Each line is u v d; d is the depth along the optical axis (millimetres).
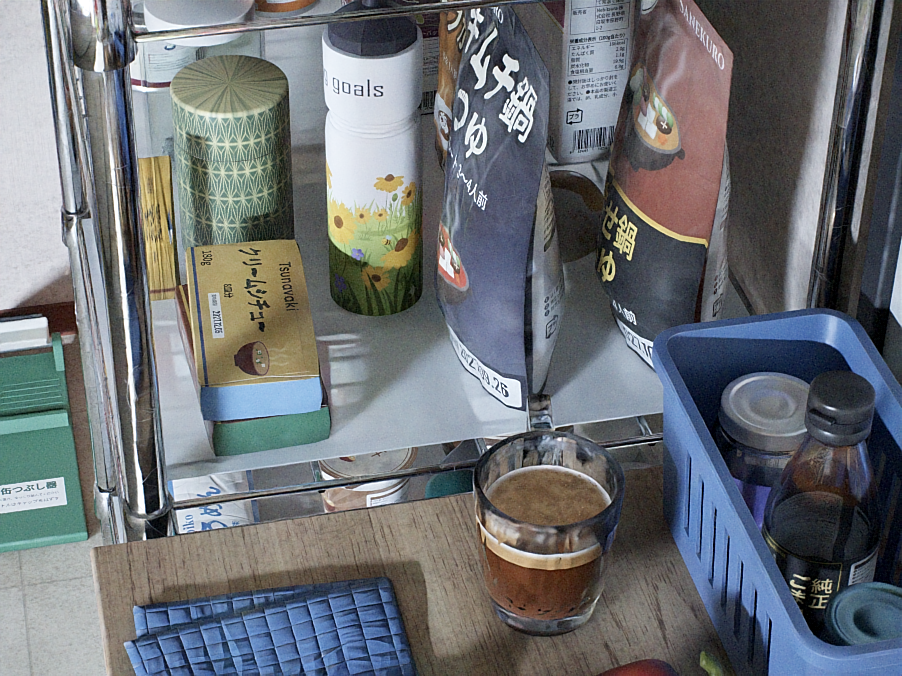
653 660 1040
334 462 1704
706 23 1223
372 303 1401
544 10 1528
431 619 1157
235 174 1402
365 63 1297
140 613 1151
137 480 1232
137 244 1138
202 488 1743
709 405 1199
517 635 1148
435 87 1600
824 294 1267
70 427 2636
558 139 1547
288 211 1450
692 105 1249
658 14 1301
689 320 1331
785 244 1412
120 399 1200
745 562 1067
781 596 1002
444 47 1496
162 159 1357
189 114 1383
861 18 1157
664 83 1276
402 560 1194
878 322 1198
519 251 1262
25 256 2736
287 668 1119
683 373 1182
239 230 1429
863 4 1151
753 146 1449
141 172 1359
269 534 1210
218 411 1272
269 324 1310
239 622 1143
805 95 1341
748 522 1043
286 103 1404
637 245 1320
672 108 1270
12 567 2461
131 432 1211
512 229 1253
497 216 1255
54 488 2544
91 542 2496
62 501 2525
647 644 1144
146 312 1167
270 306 1324
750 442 1140
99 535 2506
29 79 2587
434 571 1187
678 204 1281
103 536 2414
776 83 1390
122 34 1058
